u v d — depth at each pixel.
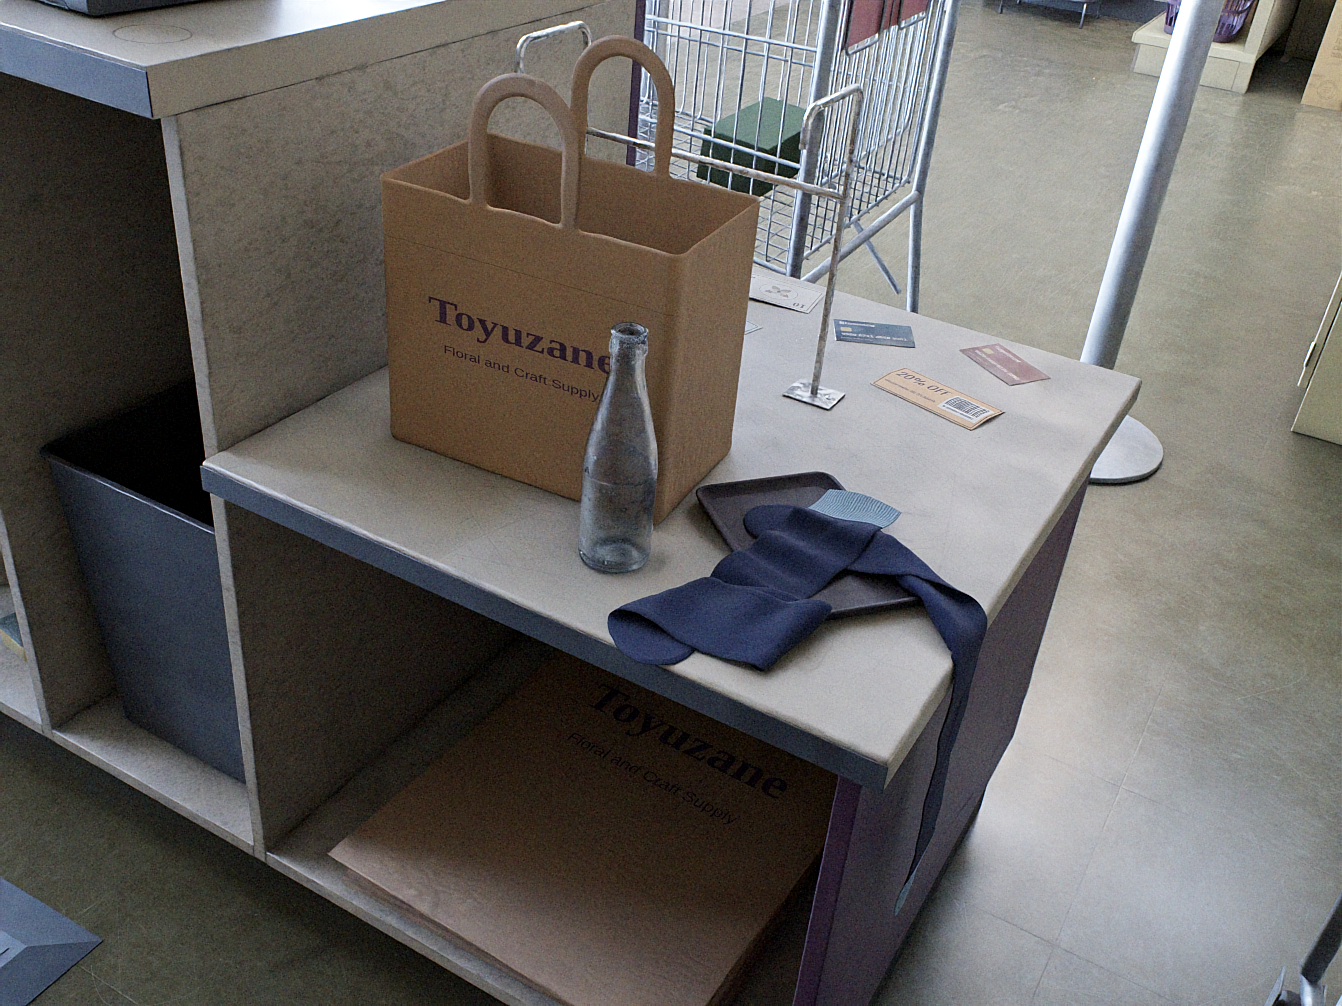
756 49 4.947
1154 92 4.863
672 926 1.270
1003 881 1.575
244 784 1.447
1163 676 1.935
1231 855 1.644
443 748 1.518
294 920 1.445
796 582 1.006
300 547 1.250
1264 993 1.472
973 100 4.579
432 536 1.031
